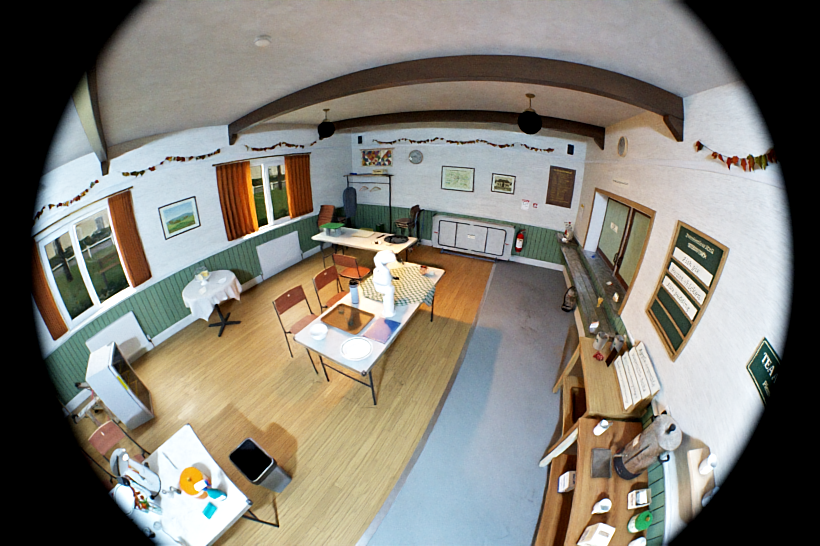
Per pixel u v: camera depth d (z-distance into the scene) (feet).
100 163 3.078
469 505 3.720
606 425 3.044
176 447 2.265
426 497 4.013
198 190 8.583
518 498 3.674
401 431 5.887
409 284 8.972
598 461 2.536
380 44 3.877
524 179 14.446
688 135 2.406
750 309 0.909
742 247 1.210
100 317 4.055
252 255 12.669
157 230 6.904
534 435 5.389
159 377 5.571
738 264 1.309
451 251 18.448
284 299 7.674
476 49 3.928
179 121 5.445
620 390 3.777
